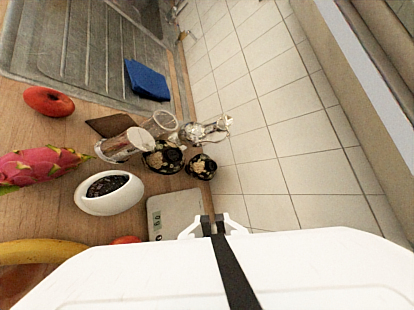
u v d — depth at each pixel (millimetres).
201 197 509
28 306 61
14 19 273
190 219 440
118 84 412
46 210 234
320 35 299
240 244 84
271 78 457
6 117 231
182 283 63
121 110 390
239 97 530
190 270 70
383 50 150
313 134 374
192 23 752
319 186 358
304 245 77
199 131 411
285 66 432
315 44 350
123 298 60
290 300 53
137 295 60
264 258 72
